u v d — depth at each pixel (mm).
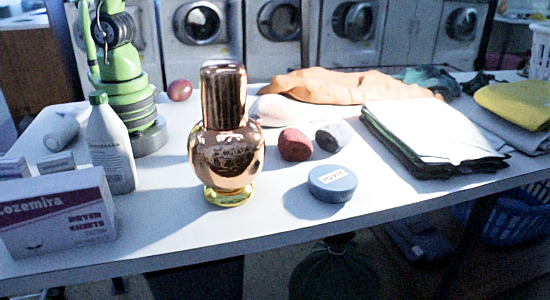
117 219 546
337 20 2909
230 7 2584
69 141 786
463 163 696
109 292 1360
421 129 798
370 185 663
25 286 445
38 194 428
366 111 896
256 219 569
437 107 910
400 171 710
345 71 3169
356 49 3102
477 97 896
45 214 444
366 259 1087
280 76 1052
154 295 1060
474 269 1238
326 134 764
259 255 1599
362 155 768
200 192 632
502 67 5078
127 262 480
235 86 503
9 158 539
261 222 563
